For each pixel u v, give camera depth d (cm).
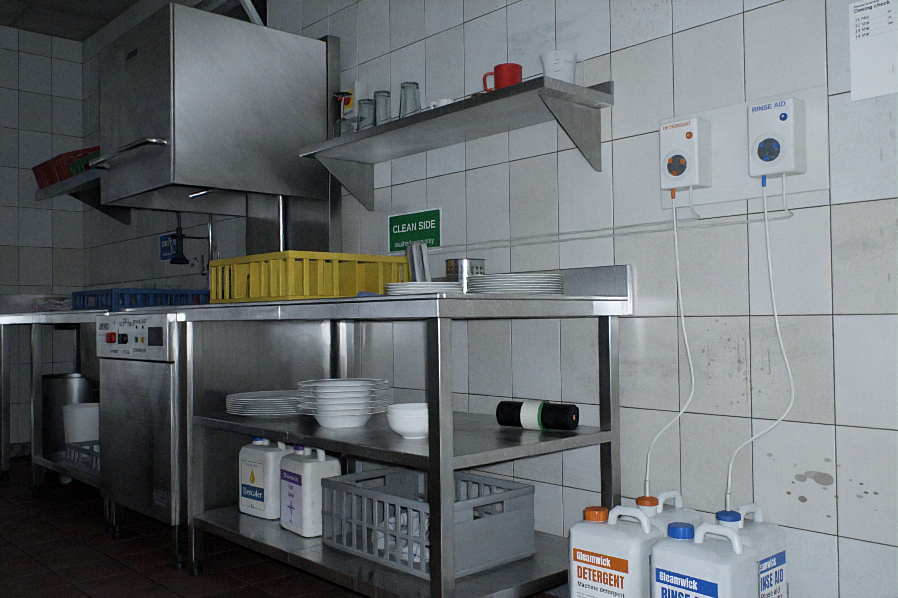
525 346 256.9
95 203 478.0
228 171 291.3
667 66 219.7
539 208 252.9
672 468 218.0
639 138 226.1
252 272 257.1
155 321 281.5
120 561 289.7
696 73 213.3
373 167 314.5
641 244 225.5
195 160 283.1
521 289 214.2
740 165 202.7
